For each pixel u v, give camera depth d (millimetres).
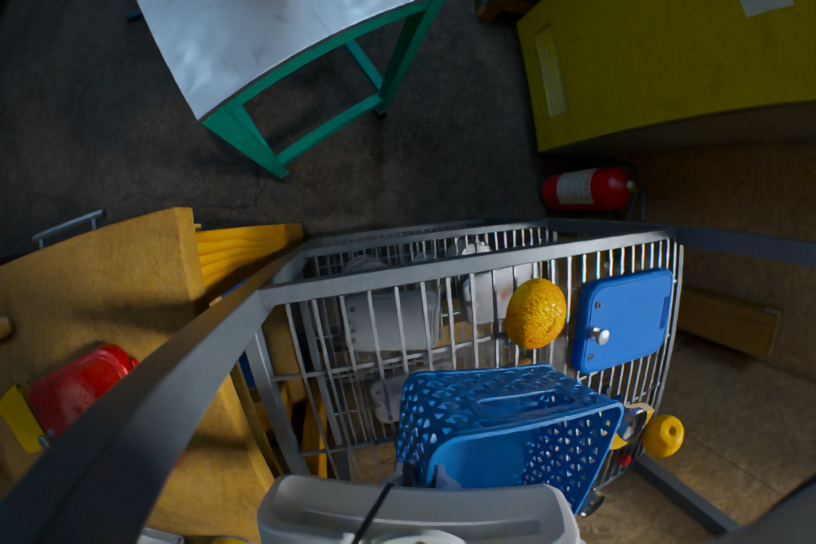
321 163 1023
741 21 255
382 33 979
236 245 348
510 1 908
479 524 143
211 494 224
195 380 114
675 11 398
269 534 111
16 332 135
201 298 213
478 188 1188
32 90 507
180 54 282
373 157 1066
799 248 182
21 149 558
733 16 267
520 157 1212
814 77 156
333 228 1075
